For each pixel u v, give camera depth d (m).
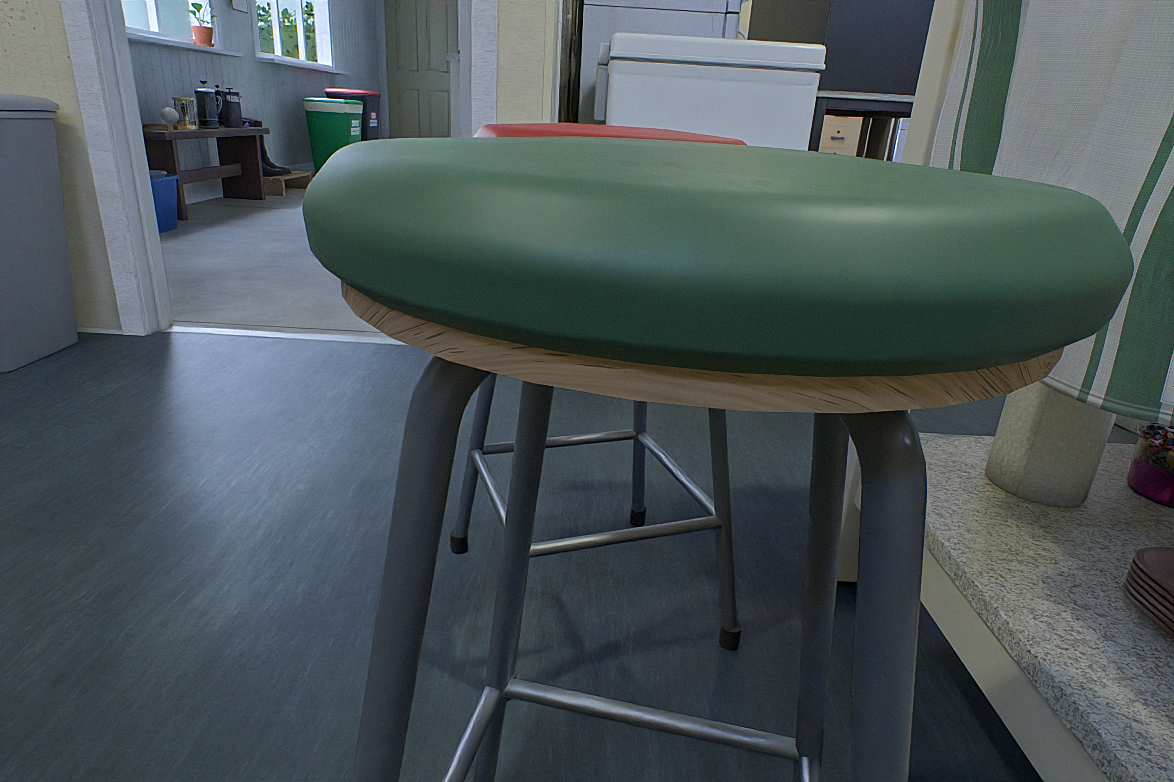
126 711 0.774
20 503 1.143
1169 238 0.356
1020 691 0.614
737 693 0.849
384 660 0.291
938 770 0.762
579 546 0.804
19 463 1.262
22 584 0.959
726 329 0.164
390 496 1.229
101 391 1.581
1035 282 0.174
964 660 0.701
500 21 1.677
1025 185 0.239
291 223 3.836
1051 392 0.801
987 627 0.666
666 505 1.253
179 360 1.790
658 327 0.166
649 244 0.163
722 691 0.850
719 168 0.205
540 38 1.690
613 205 0.168
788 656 0.913
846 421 0.244
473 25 1.667
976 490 0.861
